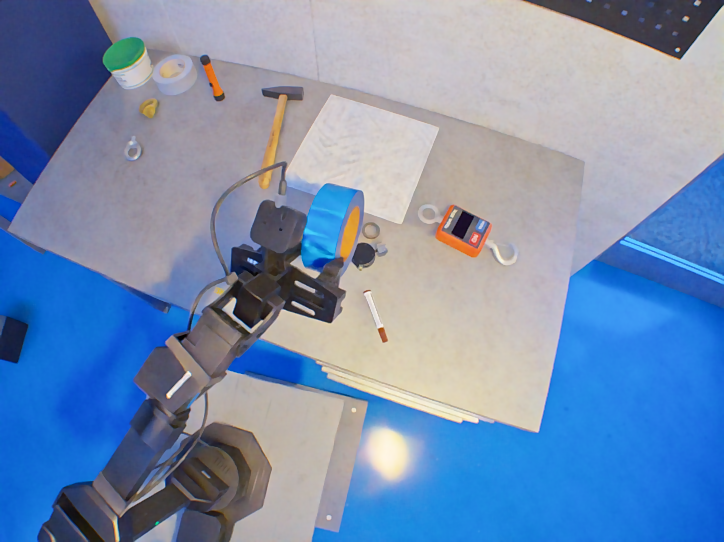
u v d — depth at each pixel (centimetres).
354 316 89.2
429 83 106.4
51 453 156.3
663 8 63.2
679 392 170.1
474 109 109.4
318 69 114.8
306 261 57.0
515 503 154.8
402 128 106.8
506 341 87.6
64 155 104.0
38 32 91.2
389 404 168.8
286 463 80.9
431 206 95.8
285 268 45.1
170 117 108.1
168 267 92.5
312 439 82.7
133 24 116.3
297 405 85.1
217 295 88.9
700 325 181.5
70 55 105.2
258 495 77.7
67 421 161.8
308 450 81.9
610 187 116.2
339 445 161.7
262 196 99.2
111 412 164.3
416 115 108.6
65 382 167.9
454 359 86.2
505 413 82.3
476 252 90.8
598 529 150.0
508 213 98.5
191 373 38.0
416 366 85.6
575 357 176.2
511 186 101.3
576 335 179.7
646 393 170.2
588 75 85.8
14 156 123.0
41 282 184.6
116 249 93.9
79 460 156.1
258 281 42.8
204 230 95.8
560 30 78.6
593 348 177.6
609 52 78.3
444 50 94.9
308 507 77.9
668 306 184.9
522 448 162.7
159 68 108.7
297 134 105.8
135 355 173.5
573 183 102.1
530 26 80.6
